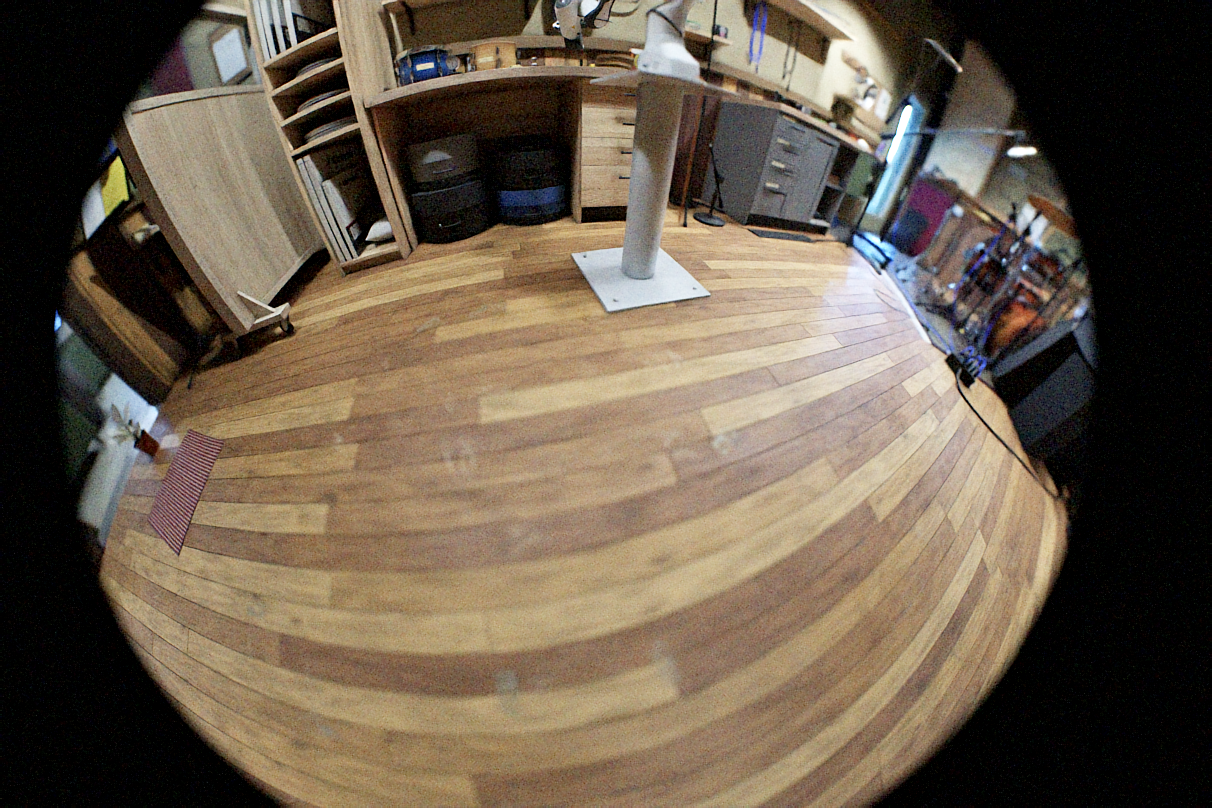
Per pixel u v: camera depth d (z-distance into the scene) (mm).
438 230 1298
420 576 430
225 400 668
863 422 634
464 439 635
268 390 711
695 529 500
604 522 518
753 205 1491
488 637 369
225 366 796
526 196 1322
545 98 1242
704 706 271
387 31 697
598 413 685
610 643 368
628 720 269
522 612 404
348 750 155
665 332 876
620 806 147
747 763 172
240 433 585
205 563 297
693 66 451
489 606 407
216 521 384
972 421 569
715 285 1076
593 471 590
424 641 348
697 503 535
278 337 910
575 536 501
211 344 921
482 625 383
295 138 668
